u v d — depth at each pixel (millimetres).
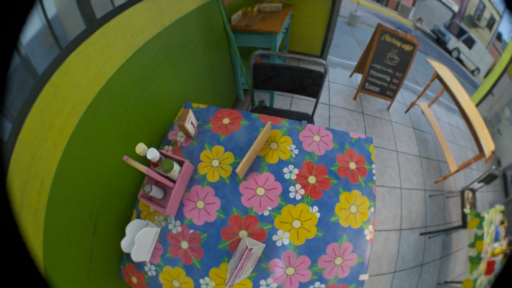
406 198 1109
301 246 384
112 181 379
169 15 470
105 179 347
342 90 1787
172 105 687
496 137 1226
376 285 722
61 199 157
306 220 425
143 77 466
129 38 340
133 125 469
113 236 342
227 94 1340
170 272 310
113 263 295
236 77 1379
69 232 152
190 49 698
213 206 440
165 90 612
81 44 191
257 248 314
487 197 840
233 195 461
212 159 520
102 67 279
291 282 324
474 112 751
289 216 432
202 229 400
